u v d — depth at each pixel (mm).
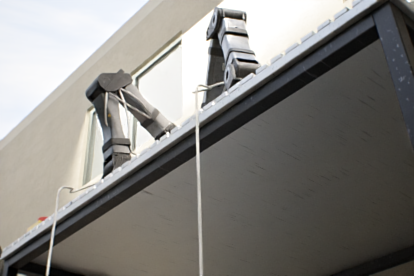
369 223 1468
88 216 1317
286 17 2778
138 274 1712
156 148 1164
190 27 3481
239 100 1024
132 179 1211
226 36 1324
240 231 1483
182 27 3561
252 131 1107
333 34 893
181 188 1284
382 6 839
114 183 1256
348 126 1103
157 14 3913
